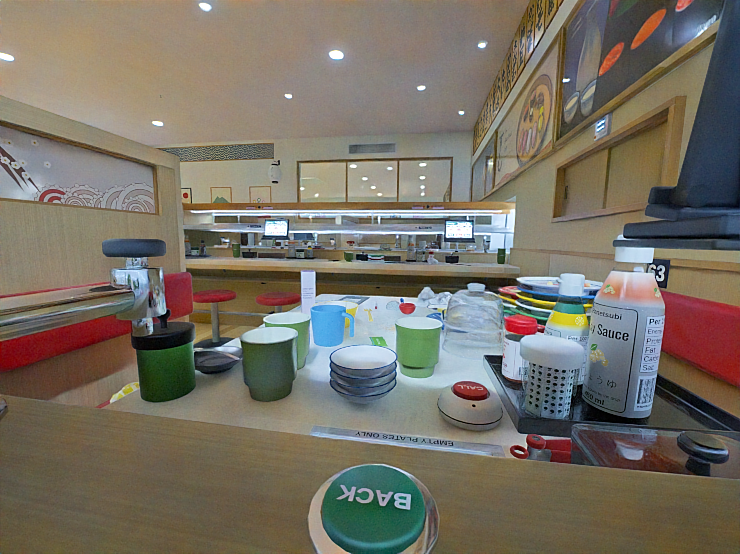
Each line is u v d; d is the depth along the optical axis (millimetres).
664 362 946
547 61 1984
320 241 6015
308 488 114
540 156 2012
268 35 2873
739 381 662
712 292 793
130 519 99
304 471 122
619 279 337
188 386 410
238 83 3781
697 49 856
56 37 2867
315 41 2958
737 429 329
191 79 3683
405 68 3411
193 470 121
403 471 120
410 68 3409
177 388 396
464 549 91
